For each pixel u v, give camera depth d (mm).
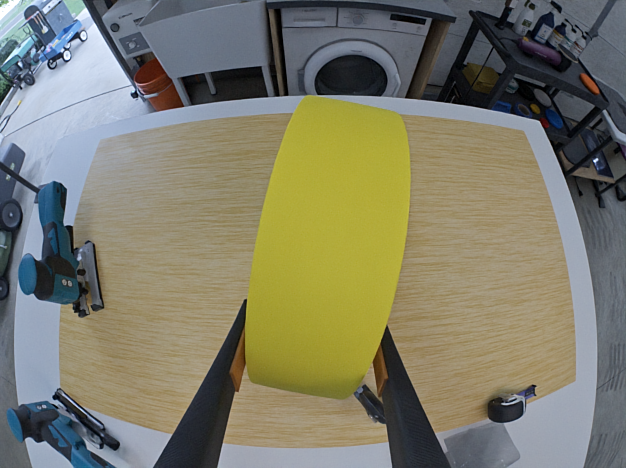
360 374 71
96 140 599
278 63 1008
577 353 405
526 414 373
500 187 540
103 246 494
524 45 703
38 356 399
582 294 451
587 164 1254
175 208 522
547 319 437
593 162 1268
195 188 536
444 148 571
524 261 482
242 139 576
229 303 461
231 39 911
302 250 64
